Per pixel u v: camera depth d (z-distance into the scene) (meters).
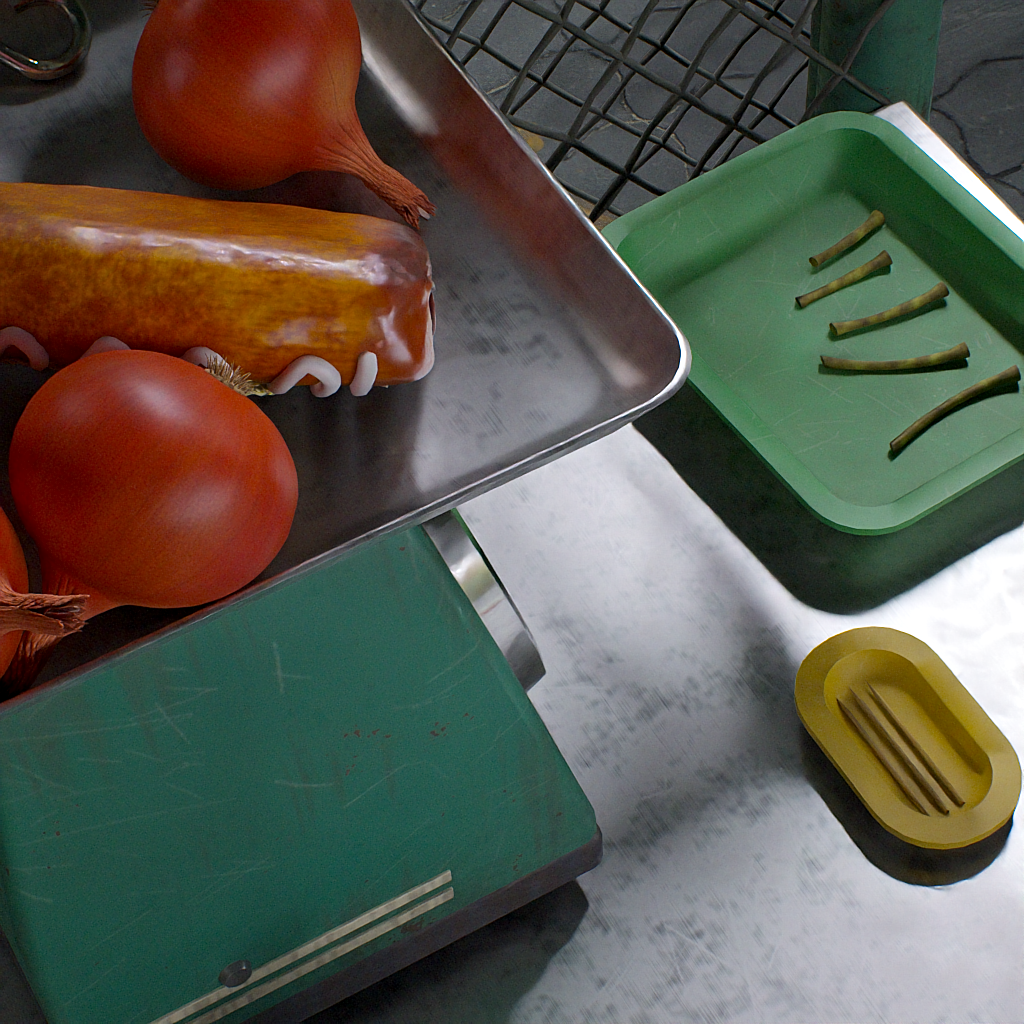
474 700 0.768
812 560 0.986
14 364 0.687
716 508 1.004
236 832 0.751
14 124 0.774
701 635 0.967
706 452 1.022
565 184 1.370
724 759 0.932
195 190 0.752
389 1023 0.872
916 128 1.133
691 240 1.079
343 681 0.739
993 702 0.942
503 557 0.994
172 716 0.720
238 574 0.622
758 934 0.886
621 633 0.969
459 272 0.726
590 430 0.663
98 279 0.648
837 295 1.068
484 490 0.664
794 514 1.001
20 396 0.705
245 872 0.770
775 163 1.084
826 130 1.092
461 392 0.698
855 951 0.881
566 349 0.706
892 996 0.869
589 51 2.320
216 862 0.758
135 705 0.713
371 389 0.700
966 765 0.920
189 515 0.603
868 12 1.192
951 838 0.891
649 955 0.883
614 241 1.057
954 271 1.068
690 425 1.032
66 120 0.774
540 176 0.724
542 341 0.708
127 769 0.722
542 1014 0.871
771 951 0.882
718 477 1.014
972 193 1.106
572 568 0.989
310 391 0.701
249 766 0.740
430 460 0.684
